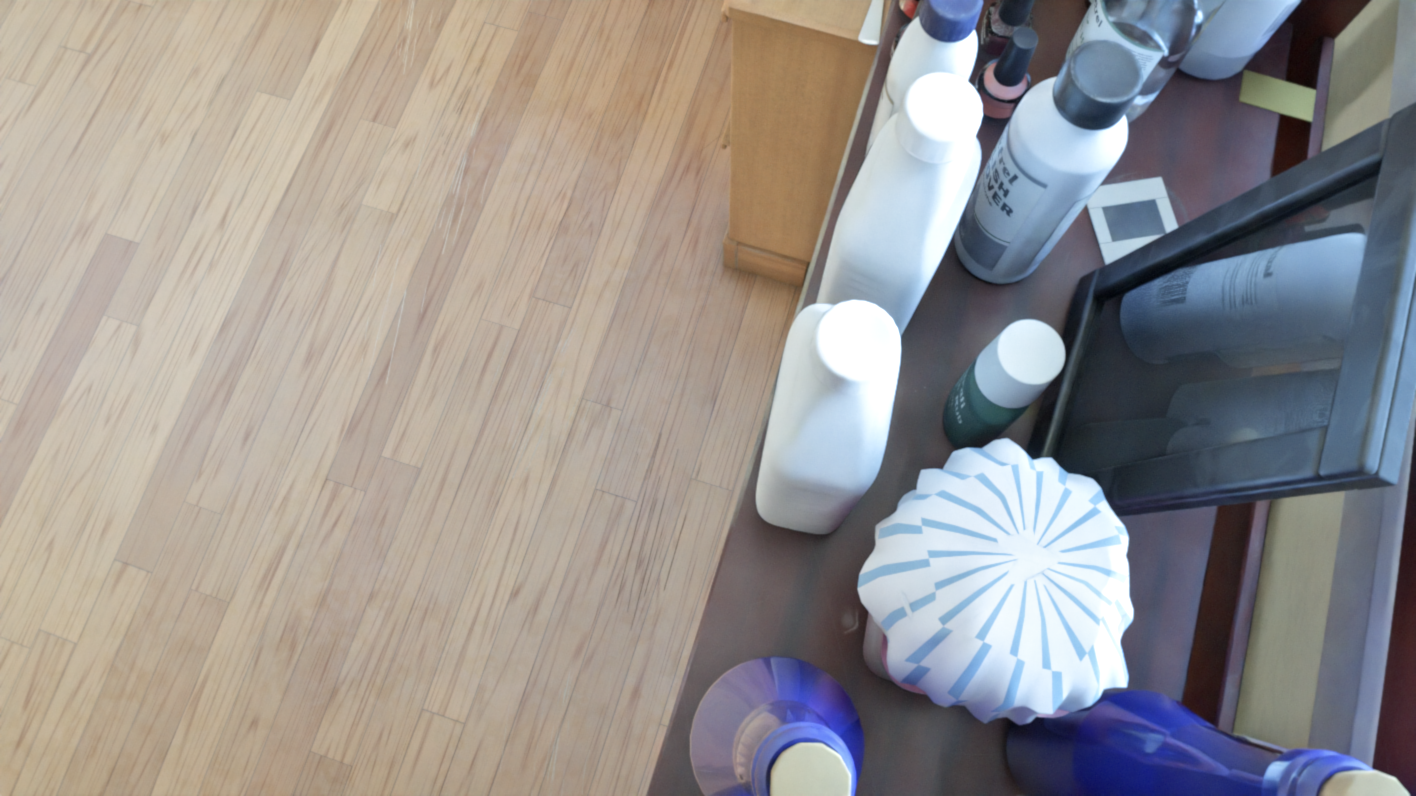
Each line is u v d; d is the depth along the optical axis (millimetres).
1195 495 378
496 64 1434
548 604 1220
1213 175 578
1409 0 654
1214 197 574
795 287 1337
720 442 1277
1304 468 323
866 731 491
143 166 1389
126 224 1363
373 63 1435
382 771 1165
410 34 1449
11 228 1362
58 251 1352
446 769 1166
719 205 1371
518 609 1218
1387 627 447
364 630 1211
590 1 1464
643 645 1207
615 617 1216
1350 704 506
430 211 1368
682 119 1408
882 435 392
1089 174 434
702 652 502
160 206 1371
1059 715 393
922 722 492
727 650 502
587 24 1453
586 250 1352
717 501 1256
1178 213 571
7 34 1453
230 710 1183
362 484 1261
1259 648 645
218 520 1248
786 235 1212
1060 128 424
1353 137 370
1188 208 571
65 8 1466
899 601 363
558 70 1431
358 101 1417
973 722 492
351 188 1378
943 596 352
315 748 1172
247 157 1392
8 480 1261
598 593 1224
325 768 1165
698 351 1311
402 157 1392
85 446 1274
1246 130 586
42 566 1231
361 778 1163
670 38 1446
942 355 546
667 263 1346
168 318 1324
